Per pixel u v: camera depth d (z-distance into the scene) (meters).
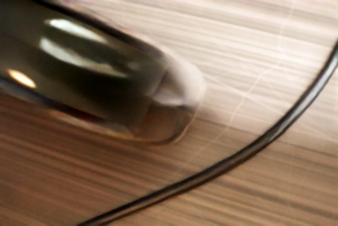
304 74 0.170
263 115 0.173
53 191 0.192
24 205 0.195
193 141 0.179
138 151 0.184
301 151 0.169
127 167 0.185
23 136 0.198
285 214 0.168
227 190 0.174
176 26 0.184
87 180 0.189
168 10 0.185
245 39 0.177
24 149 0.197
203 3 0.182
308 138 0.168
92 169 0.189
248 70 0.176
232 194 0.174
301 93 0.170
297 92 0.170
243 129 0.175
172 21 0.185
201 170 0.177
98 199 0.187
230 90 0.177
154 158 0.182
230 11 0.179
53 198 0.192
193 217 0.177
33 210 0.194
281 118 0.171
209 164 0.177
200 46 0.181
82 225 0.184
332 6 0.169
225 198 0.174
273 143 0.171
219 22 0.180
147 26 0.187
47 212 0.192
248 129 0.174
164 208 0.180
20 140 0.198
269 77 0.174
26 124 0.198
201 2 0.182
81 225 0.185
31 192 0.195
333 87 0.167
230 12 0.179
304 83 0.170
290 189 0.169
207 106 0.179
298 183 0.168
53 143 0.194
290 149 0.170
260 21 0.176
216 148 0.177
